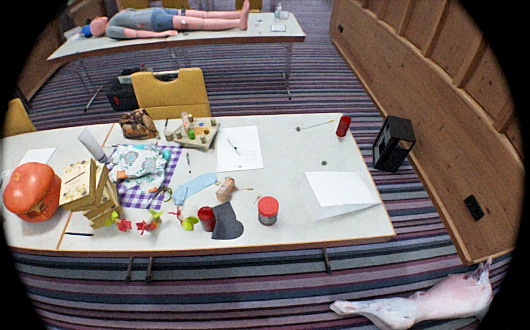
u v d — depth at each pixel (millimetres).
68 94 2819
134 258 1482
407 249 1541
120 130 1193
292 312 1308
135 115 1053
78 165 764
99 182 775
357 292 1373
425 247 1545
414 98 1935
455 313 1121
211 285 1401
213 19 2029
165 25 2024
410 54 1913
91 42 2078
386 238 858
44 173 778
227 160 1052
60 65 3290
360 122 2409
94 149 959
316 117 1263
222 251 836
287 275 1444
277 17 2315
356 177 962
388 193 1840
